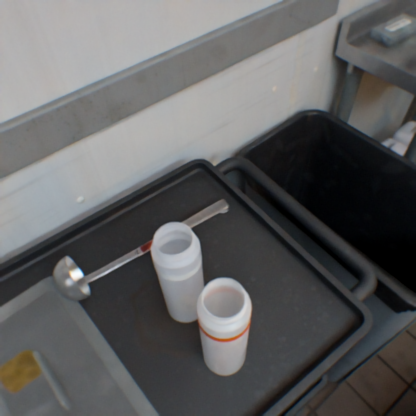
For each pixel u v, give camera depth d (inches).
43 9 19.65
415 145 37.95
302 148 43.43
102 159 28.36
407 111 65.28
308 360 22.35
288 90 38.46
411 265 40.94
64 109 23.08
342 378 49.84
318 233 26.87
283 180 45.11
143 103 26.68
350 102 42.01
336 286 24.24
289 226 36.19
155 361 22.57
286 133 39.49
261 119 38.54
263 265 26.30
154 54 25.64
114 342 23.33
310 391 32.38
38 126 22.67
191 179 31.40
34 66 21.11
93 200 30.36
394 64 34.48
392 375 52.33
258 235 27.83
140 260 26.82
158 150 31.64
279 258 26.60
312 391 32.37
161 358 22.67
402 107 62.71
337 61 41.05
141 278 25.96
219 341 17.37
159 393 21.49
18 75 20.86
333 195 44.89
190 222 27.83
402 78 34.31
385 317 32.08
